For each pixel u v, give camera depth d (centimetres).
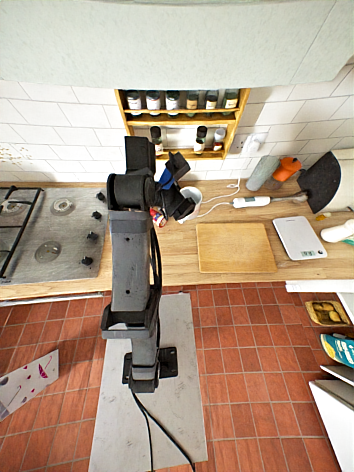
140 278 24.2
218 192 84.6
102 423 47.5
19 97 51.9
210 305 141.7
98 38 20.7
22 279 62.9
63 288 62.2
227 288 148.4
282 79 25.3
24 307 139.5
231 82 24.9
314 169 78.4
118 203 23.0
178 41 21.0
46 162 74.0
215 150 65.0
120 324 57.1
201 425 47.6
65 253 67.6
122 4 18.7
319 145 73.9
